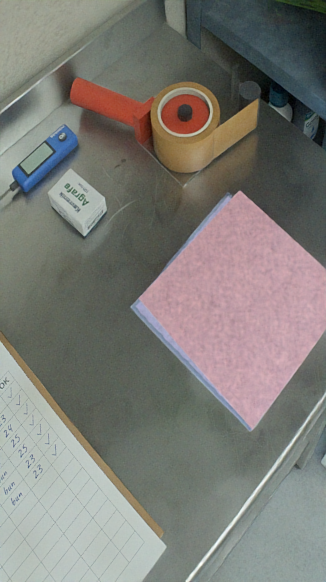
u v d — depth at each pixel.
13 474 0.563
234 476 0.562
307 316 0.653
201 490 0.556
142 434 0.589
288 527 1.299
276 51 0.911
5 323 0.665
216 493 0.553
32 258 0.714
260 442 0.580
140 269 0.701
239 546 1.280
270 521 1.309
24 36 0.769
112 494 0.552
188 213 0.744
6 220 0.747
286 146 0.801
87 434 0.591
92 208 0.718
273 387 0.608
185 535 0.532
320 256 0.701
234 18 0.961
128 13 0.882
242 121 0.783
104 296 0.682
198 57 0.909
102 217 0.741
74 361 0.637
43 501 0.548
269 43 0.923
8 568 0.511
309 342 0.635
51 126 0.838
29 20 0.763
